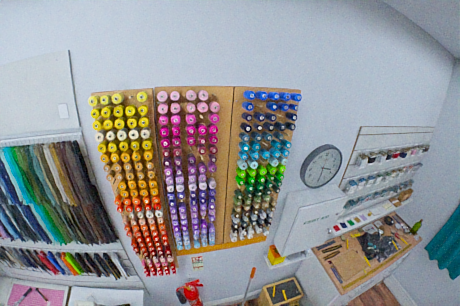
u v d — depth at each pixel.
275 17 0.670
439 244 1.258
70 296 0.954
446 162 1.340
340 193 1.144
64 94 0.557
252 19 0.654
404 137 1.272
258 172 0.976
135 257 1.064
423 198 1.584
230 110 0.785
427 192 1.541
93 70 0.575
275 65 0.765
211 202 0.902
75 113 0.602
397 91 1.043
